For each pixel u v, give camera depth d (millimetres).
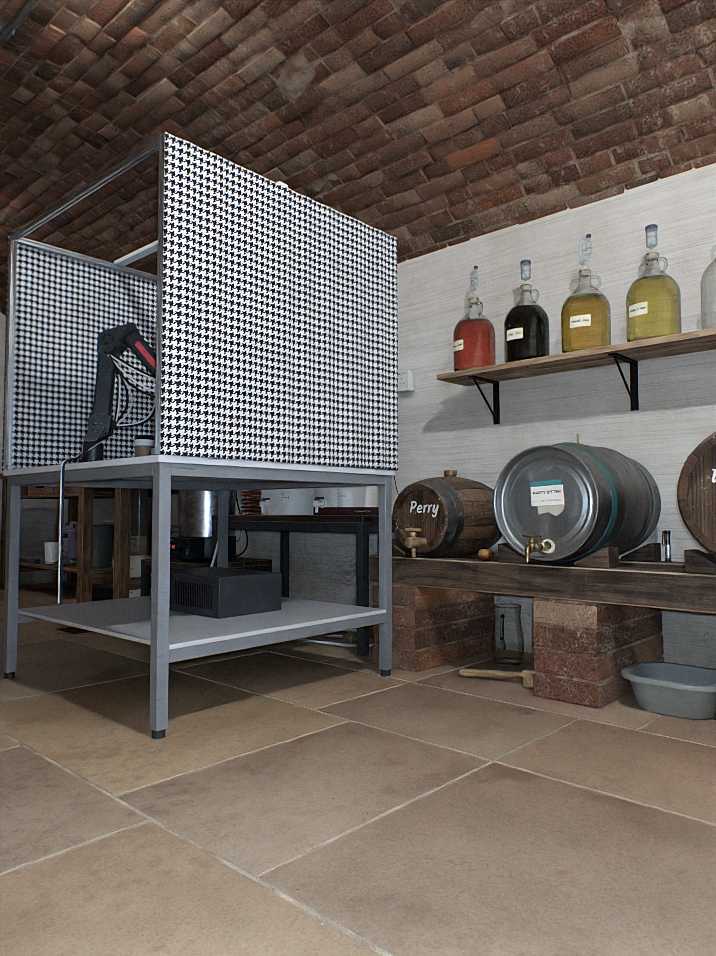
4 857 1137
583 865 1108
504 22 2235
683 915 970
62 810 1316
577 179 2618
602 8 2106
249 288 1968
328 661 2619
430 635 2508
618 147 2460
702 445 1769
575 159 2560
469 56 2373
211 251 1873
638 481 2200
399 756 1602
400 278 3302
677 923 952
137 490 4193
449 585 2364
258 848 1166
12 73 2814
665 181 2465
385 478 2417
